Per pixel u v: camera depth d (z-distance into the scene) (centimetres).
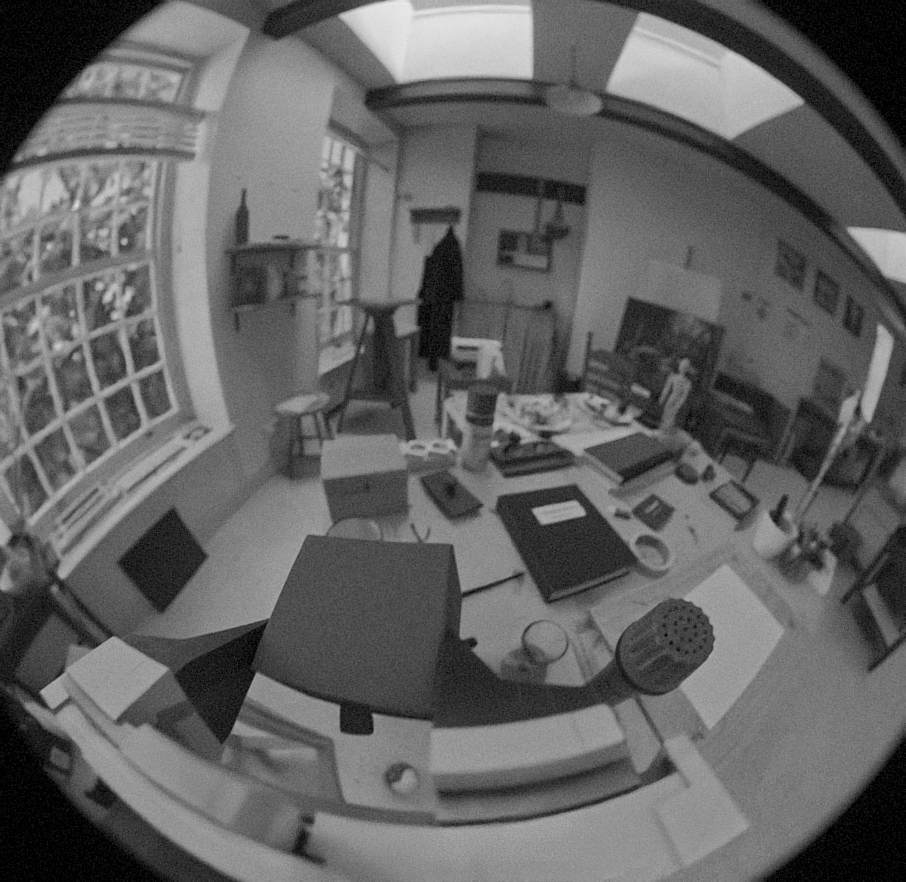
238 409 135.9
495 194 256.4
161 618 74.2
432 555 12.3
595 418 114.1
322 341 262.1
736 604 35.8
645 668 13.4
